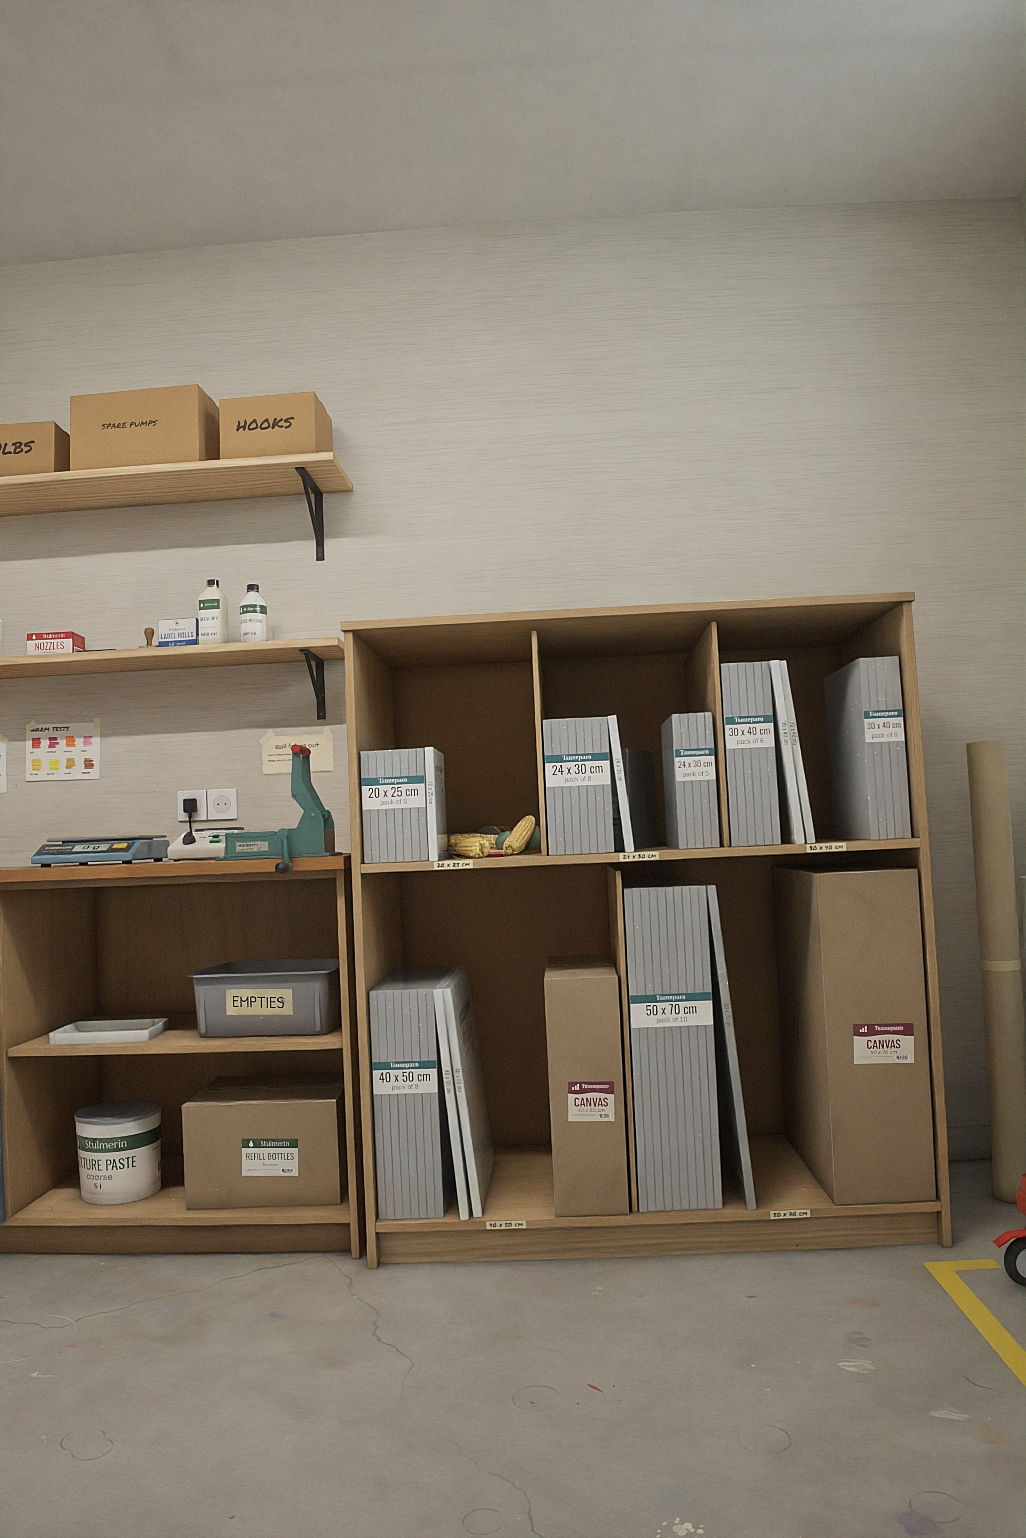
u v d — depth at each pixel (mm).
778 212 2961
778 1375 1711
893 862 2446
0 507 2918
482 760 2852
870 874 2258
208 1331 1962
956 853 2812
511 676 2864
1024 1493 1348
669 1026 2266
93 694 2951
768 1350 1798
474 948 2817
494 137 2611
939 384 2905
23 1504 1419
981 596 2858
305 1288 2149
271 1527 1365
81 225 2882
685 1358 1788
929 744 2836
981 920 2496
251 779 2913
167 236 2967
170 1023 2666
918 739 2265
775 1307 1964
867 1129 2220
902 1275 2067
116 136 2517
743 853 2265
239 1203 2374
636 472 2925
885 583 2872
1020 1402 1572
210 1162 2380
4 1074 2364
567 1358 1810
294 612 2941
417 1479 1468
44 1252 2376
